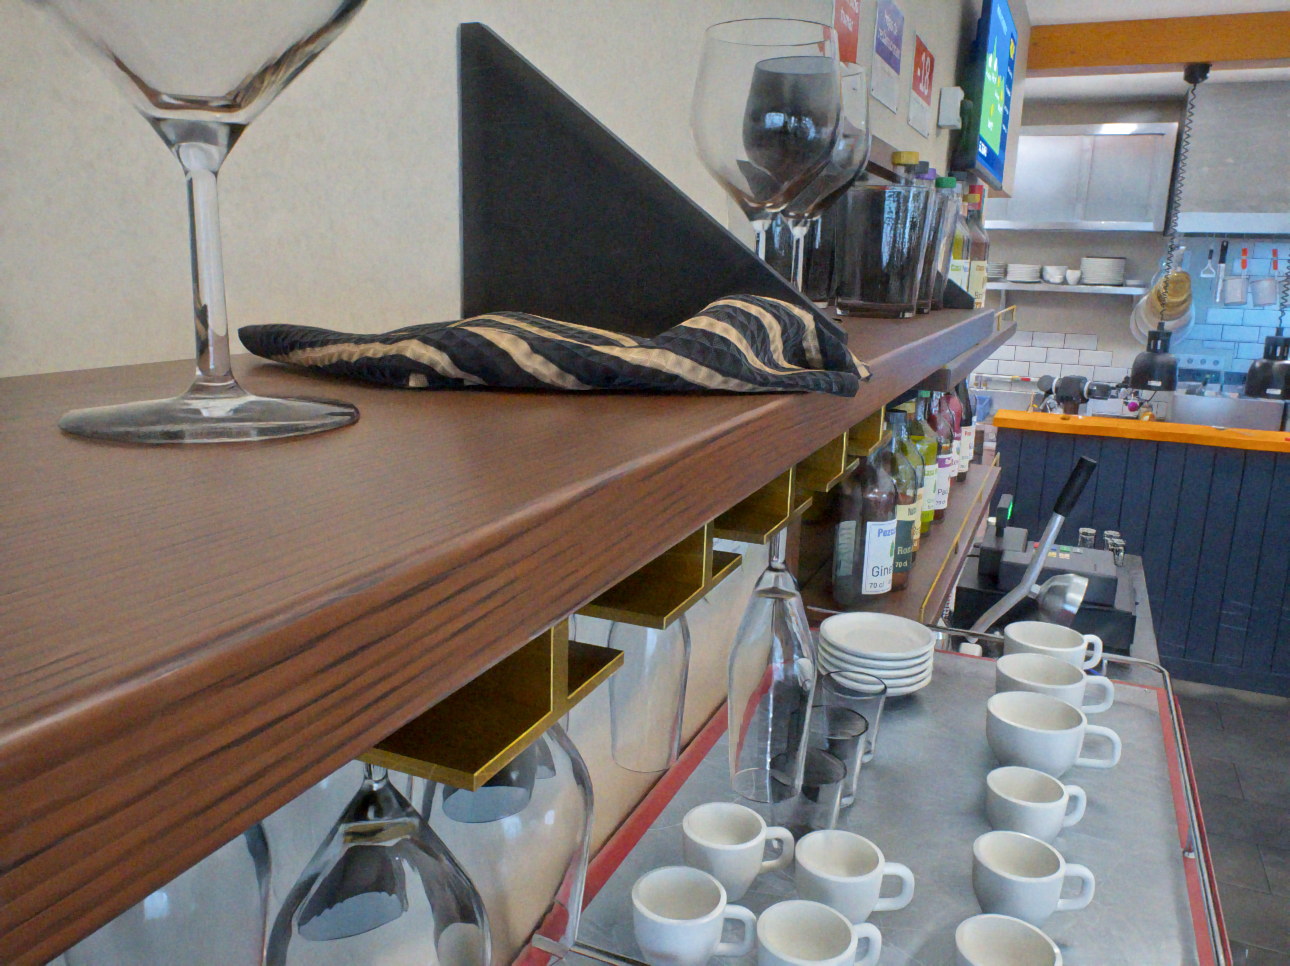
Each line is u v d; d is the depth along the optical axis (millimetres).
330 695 149
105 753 114
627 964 617
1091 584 2506
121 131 398
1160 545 4565
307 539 173
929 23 2053
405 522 185
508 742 214
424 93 570
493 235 606
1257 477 4360
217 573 154
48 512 185
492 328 384
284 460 235
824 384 384
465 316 625
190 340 440
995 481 2333
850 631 1123
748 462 332
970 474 2389
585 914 707
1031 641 1145
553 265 594
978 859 699
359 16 515
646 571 326
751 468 336
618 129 802
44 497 195
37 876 108
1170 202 6069
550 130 579
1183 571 4547
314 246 503
